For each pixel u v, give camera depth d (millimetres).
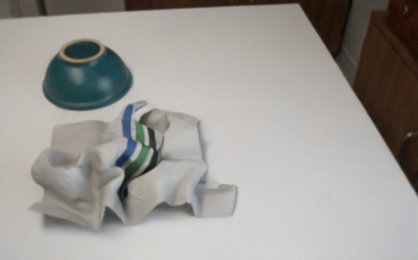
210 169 662
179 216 599
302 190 636
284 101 783
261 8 1033
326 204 618
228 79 827
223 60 872
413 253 562
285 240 574
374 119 1314
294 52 899
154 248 562
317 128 733
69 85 737
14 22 967
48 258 546
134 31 945
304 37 943
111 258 549
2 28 947
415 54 1113
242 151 691
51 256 549
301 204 618
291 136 718
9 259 543
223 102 777
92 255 552
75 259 547
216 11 1017
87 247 560
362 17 2240
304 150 695
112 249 559
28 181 636
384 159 685
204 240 572
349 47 2420
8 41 909
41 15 1768
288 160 679
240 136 715
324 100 788
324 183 647
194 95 790
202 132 720
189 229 584
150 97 783
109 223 588
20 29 945
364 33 2232
